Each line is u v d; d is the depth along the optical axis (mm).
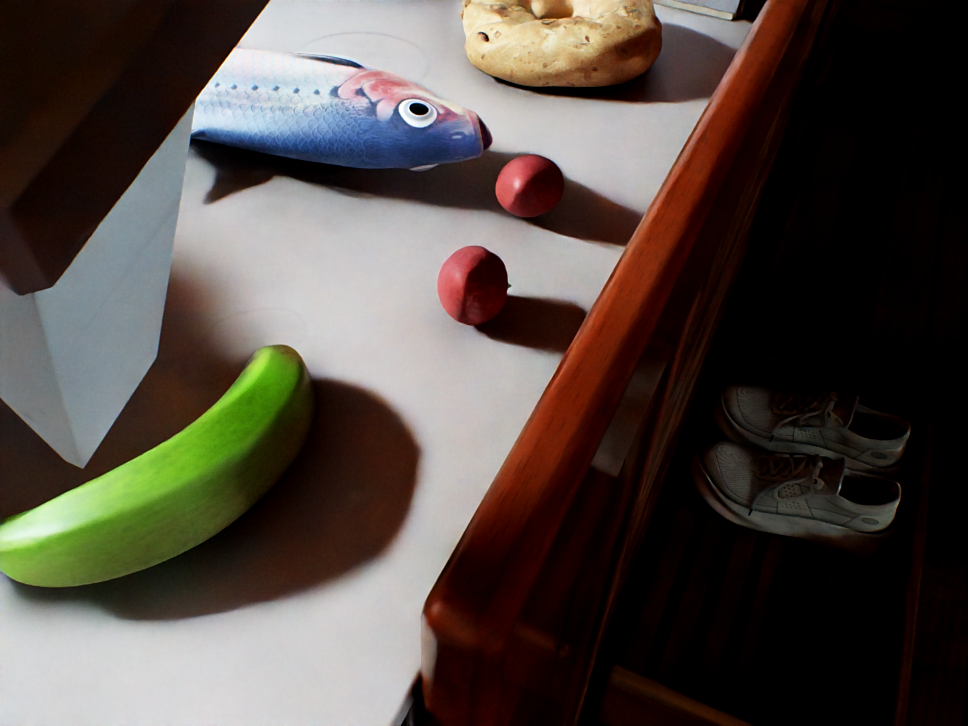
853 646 1162
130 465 195
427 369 256
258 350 236
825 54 1905
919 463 1302
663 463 1082
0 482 221
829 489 1218
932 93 2404
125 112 59
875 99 2363
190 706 182
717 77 399
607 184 331
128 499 189
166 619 196
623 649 1160
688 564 1258
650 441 685
